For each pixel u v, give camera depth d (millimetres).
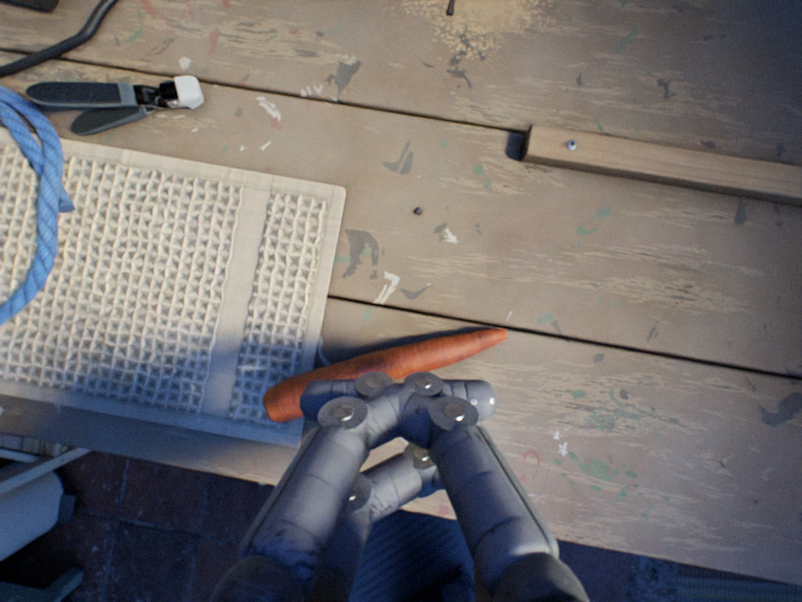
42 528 1044
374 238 238
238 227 238
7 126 234
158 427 237
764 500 226
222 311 236
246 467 235
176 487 1111
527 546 84
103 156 241
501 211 237
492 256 236
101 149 242
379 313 236
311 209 237
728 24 238
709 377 230
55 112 246
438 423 126
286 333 234
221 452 235
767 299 231
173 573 1102
